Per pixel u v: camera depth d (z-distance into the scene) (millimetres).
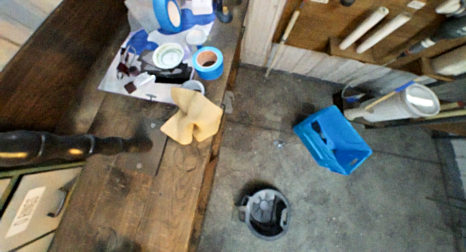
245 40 1035
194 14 462
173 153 325
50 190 246
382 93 1253
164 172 311
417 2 516
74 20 333
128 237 270
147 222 279
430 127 966
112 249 263
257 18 830
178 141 331
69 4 315
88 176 307
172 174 310
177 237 271
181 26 445
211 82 381
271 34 921
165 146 326
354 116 1032
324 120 1131
